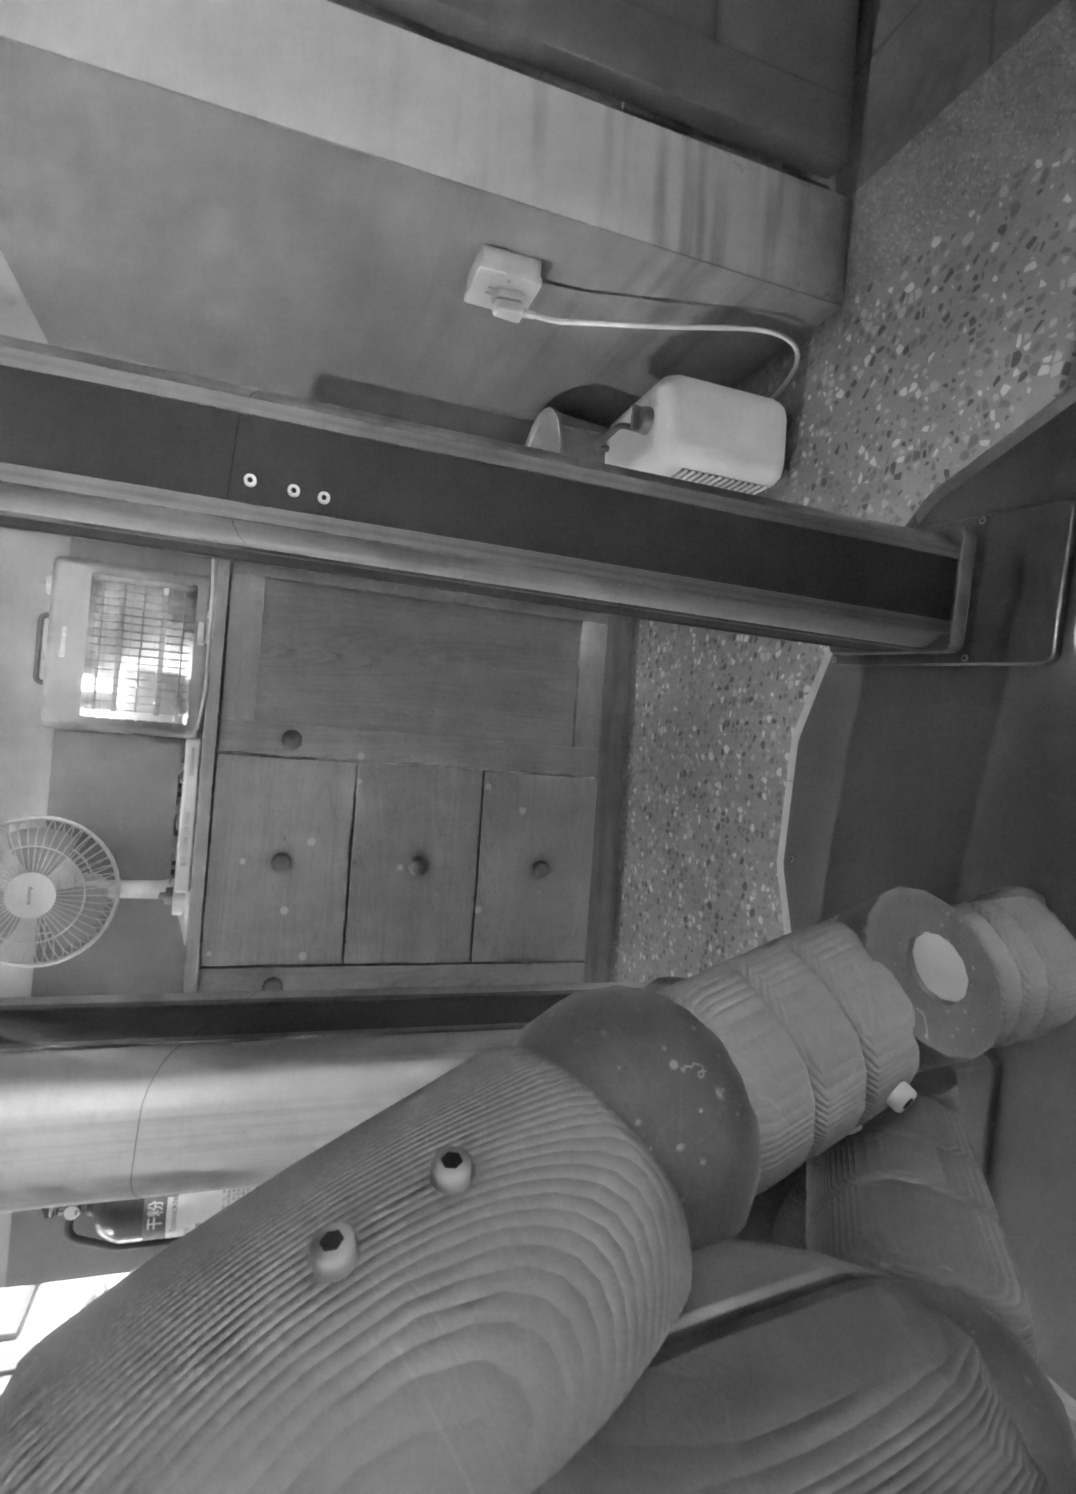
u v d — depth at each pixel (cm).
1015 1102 49.8
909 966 7.7
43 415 36.7
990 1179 51.1
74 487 37.3
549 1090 5.6
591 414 148.4
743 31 104.0
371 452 41.6
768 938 114.7
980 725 54.3
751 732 122.5
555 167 95.7
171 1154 41.6
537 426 149.6
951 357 91.1
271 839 137.8
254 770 136.9
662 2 101.3
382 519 42.1
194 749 135.2
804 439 115.5
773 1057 6.5
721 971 7.1
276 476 40.2
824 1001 7.0
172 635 143.8
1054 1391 5.4
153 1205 151.4
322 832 140.6
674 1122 5.8
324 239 103.4
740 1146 5.9
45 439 36.8
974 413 87.5
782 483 119.6
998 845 52.3
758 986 7.0
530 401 144.9
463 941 149.1
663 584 47.6
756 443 114.4
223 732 135.3
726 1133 5.9
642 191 99.5
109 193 97.6
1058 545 49.2
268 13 84.8
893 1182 7.1
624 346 124.0
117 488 37.8
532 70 147.8
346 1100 44.3
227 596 134.5
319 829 140.5
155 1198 151.9
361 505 41.6
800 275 107.4
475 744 150.0
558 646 156.5
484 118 92.7
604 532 46.2
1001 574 52.9
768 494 122.9
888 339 100.9
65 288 119.0
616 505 46.3
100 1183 40.6
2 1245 157.8
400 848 145.2
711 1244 5.8
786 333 117.2
